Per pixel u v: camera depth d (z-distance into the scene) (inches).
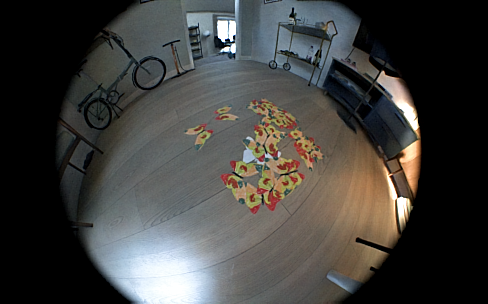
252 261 5.73
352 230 4.63
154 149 12.73
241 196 9.71
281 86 24.98
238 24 28.55
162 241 6.03
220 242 7.06
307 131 14.69
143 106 22.79
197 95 20.85
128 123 18.39
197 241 6.90
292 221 7.95
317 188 9.63
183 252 5.81
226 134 13.92
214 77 28.63
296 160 11.81
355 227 4.65
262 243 6.94
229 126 14.73
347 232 4.87
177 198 9.29
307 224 7.44
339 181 9.64
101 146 14.06
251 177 10.82
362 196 7.06
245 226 8.08
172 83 31.45
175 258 5.09
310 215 7.97
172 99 21.32
